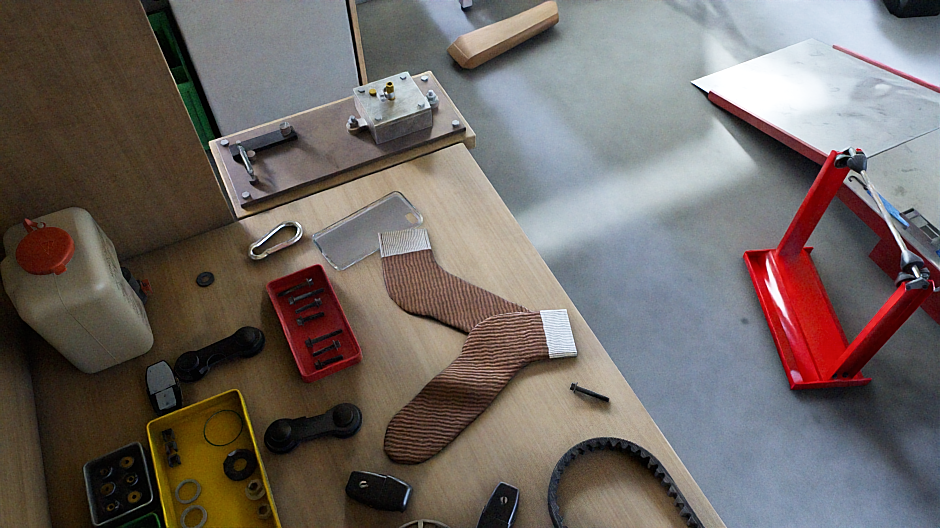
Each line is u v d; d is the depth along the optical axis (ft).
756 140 7.672
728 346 6.202
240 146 3.406
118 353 2.725
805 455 5.624
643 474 2.544
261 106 7.344
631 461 2.572
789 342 6.191
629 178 7.370
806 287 6.425
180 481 2.539
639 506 2.478
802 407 5.861
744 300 6.478
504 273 3.064
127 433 2.656
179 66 7.862
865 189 6.489
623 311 6.423
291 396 2.736
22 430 2.523
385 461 2.582
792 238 6.426
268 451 2.609
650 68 8.389
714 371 6.062
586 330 2.894
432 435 2.621
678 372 6.060
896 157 6.734
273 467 2.573
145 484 2.534
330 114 3.623
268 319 2.941
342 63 7.397
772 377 6.023
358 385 2.761
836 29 8.778
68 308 2.386
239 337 2.818
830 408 5.854
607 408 2.693
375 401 2.720
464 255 3.123
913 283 4.835
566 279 6.635
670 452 2.590
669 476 2.480
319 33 7.015
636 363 6.114
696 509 2.470
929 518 5.332
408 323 2.922
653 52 8.561
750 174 7.384
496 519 2.405
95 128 2.612
